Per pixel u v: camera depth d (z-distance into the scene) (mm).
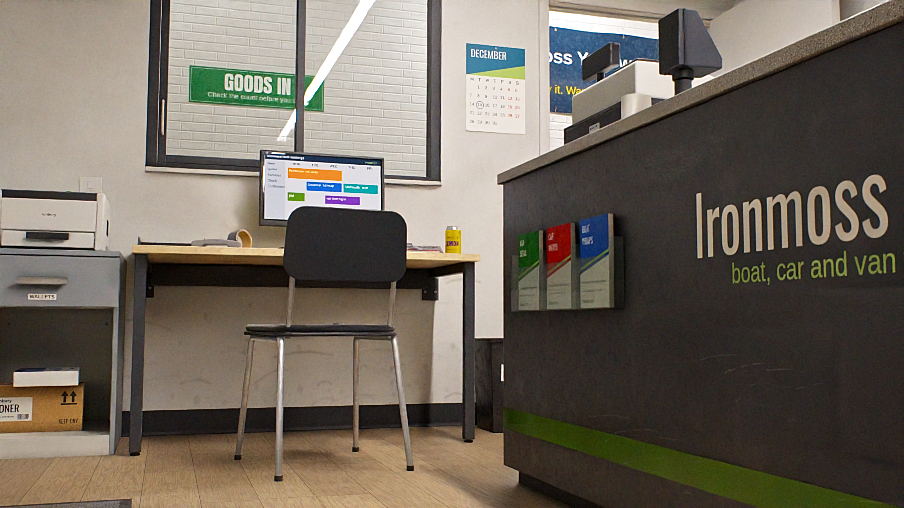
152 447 3406
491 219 4285
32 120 3708
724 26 4597
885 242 1279
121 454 3224
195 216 3875
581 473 2184
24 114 3700
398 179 4182
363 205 3940
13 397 3269
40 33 3742
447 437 3727
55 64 3751
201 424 3815
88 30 3800
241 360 3887
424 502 2378
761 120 1555
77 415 3340
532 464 2475
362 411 4026
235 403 3866
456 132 4264
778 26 4162
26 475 2779
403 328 4115
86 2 3806
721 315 1651
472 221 4255
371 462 3055
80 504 2315
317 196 3877
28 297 3142
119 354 3382
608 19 10173
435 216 4201
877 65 1302
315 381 3976
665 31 2030
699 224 1727
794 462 1450
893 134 1270
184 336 3824
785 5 4115
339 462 3054
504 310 2712
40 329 3649
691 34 1987
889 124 1277
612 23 10184
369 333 2919
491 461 3085
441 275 3935
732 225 1627
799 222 1453
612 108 2321
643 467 1902
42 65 3735
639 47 10245
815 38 1412
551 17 9958
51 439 3149
